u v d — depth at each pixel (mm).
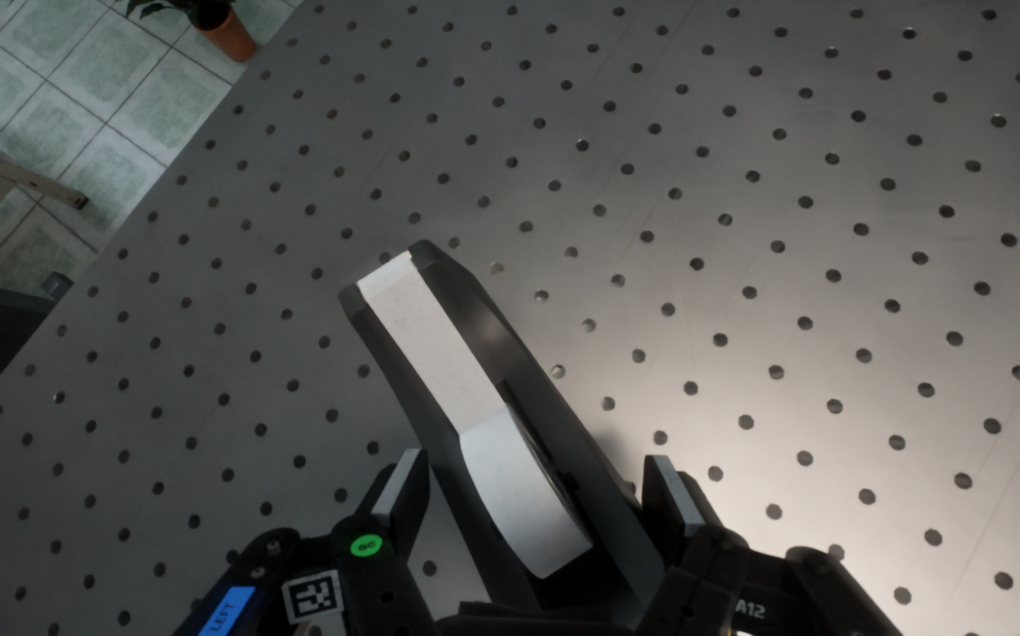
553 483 141
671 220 204
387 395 204
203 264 230
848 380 182
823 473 176
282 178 234
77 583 204
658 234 204
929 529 172
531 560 129
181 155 245
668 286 198
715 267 198
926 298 185
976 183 191
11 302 863
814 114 206
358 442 201
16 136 1336
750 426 186
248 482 204
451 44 239
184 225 236
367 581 90
